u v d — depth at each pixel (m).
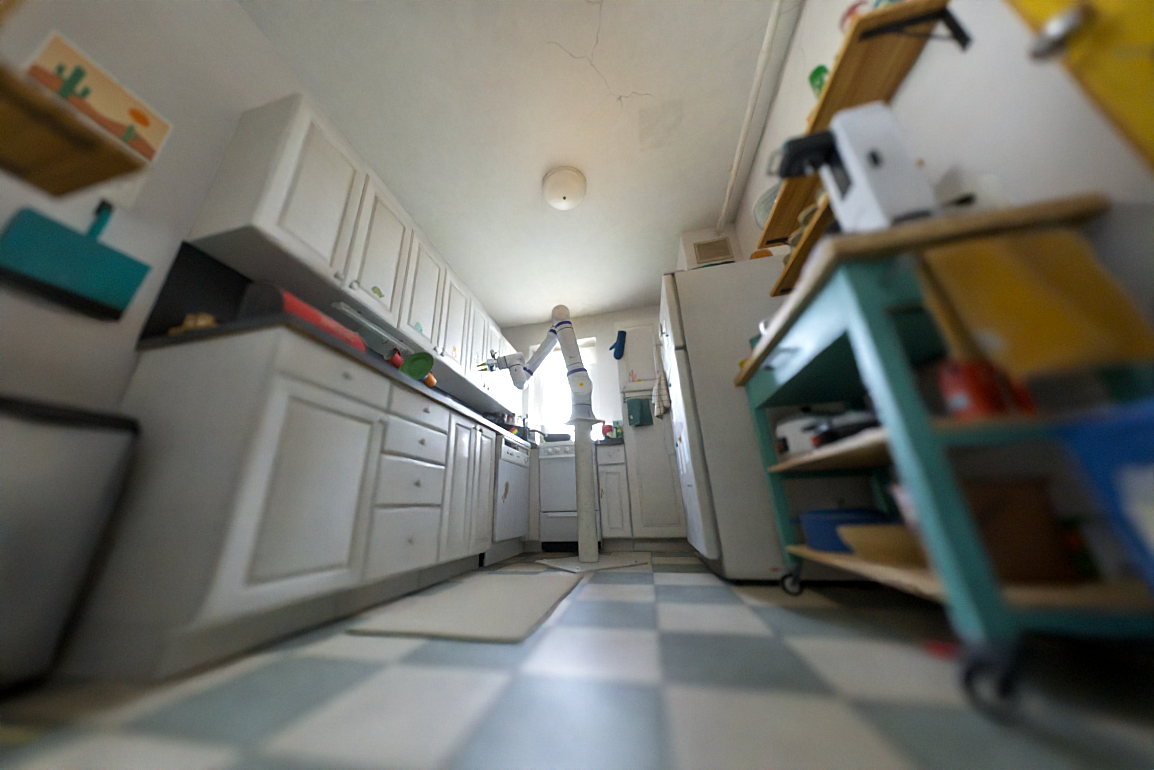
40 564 0.712
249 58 1.566
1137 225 0.638
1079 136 0.703
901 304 0.739
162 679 0.725
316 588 0.988
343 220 1.601
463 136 2.113
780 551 1.408
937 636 0.834
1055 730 0.487
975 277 0.626
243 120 1.483
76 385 0.982
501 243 2.962
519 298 3.732
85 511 0.776
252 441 0.869
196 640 0.784
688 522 1.976
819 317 0.892
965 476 1.031
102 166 0.655
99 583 0.830
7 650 0.666
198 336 1.042
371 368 1.287
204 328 1.048
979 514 0.631
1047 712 0.528
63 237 0.949
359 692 0.650
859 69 1.068
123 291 1.062
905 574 0.721
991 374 0.737
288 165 1.355
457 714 0.569
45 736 0.543
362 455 1.201
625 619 1.032
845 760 0.442
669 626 0.960
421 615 1.115
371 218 1.791
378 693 0.644
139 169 0.662
